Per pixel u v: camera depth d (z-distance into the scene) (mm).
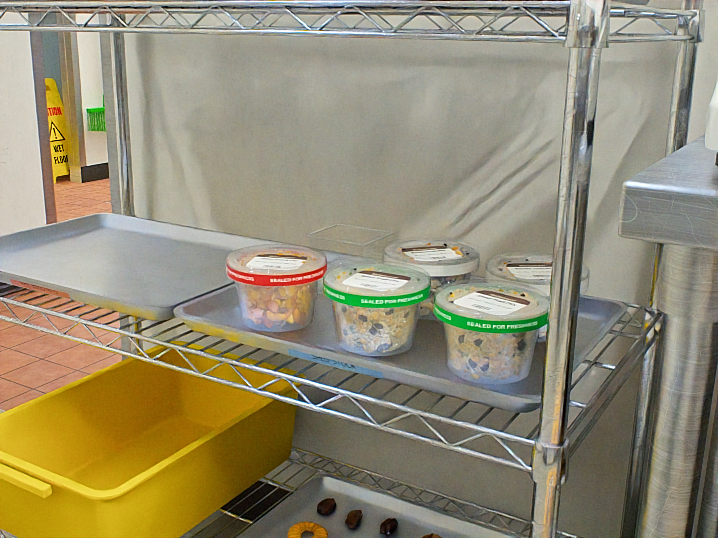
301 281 974
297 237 1445
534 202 1208
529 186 1207
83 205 4483
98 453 1455
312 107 1367
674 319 612
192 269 1245
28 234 1370
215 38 1436
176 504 1213
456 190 1268
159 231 1432
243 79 1425
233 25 1410
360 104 1319
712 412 1146
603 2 635
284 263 1014
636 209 564
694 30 996
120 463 1441
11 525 1230
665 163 640
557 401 730
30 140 2997
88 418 1430
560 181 686
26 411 1319
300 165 1406
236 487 1343
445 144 1260
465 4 691
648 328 1040
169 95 1520
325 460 1532
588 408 823
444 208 1286
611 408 1221
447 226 1290
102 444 1461
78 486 1098
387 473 1464
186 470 1215
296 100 1380
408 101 1274
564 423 739
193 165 1529
